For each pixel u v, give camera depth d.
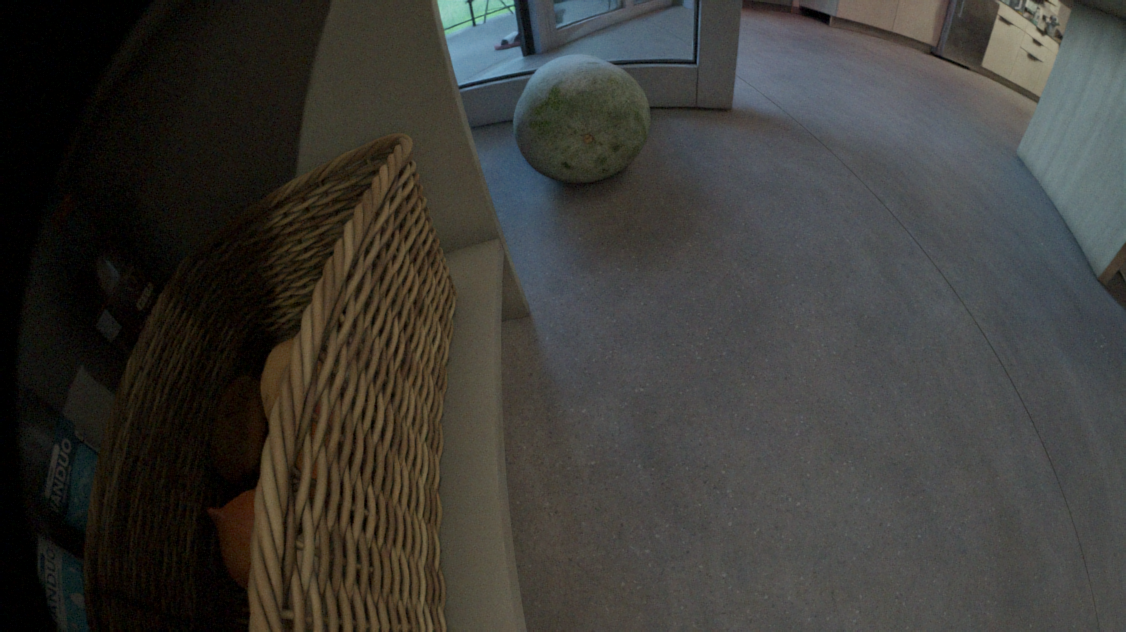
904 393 0.398
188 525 0.154
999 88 1.918
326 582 0.095
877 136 0.749
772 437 0.375
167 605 0.103
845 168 0.641
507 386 0.403
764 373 0.409
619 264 0.489
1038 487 0.334
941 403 0.391
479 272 0.323
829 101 0.855
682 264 0.489
